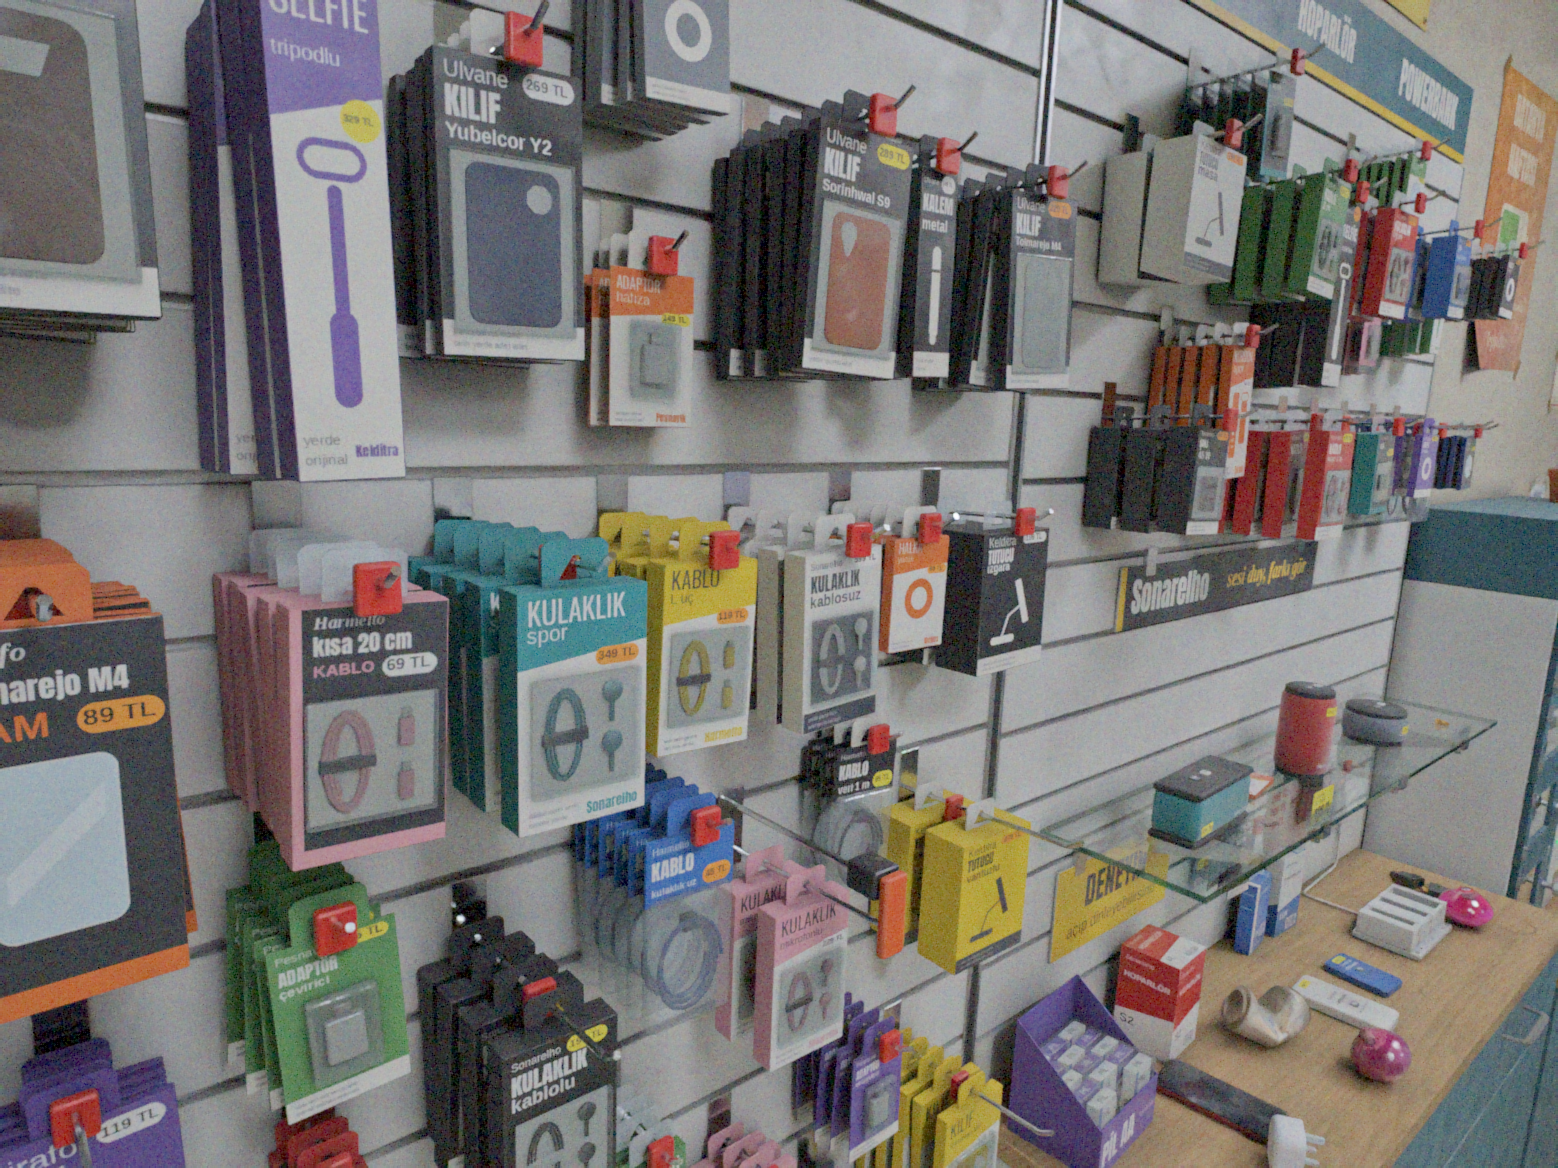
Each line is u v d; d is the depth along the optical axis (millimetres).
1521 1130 1848
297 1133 648
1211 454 1094
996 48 963
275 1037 569
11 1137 539
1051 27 1016
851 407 914
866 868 748
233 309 510
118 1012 598
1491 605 1902
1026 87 1001
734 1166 927
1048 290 887
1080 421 1159
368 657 495
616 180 723
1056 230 886
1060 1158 1171
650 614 664
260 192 464
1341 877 1940
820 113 734
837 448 911
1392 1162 1221
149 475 571
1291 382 1346
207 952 629
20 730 425
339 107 459
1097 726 1298
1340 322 1313
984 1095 1012
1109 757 1332
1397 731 1605
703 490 819
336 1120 662
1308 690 1434
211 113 498
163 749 464
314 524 626
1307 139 1414
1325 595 1736
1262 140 1115
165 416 564
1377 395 1742
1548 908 2142
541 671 540
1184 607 1391
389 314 488
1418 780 2024
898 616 844
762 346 756
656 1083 893
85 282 400
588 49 662
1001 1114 1247
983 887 966
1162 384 1225
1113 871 1381
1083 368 1146
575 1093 649
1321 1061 1376
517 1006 667
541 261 602
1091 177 1096
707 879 730
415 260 622
